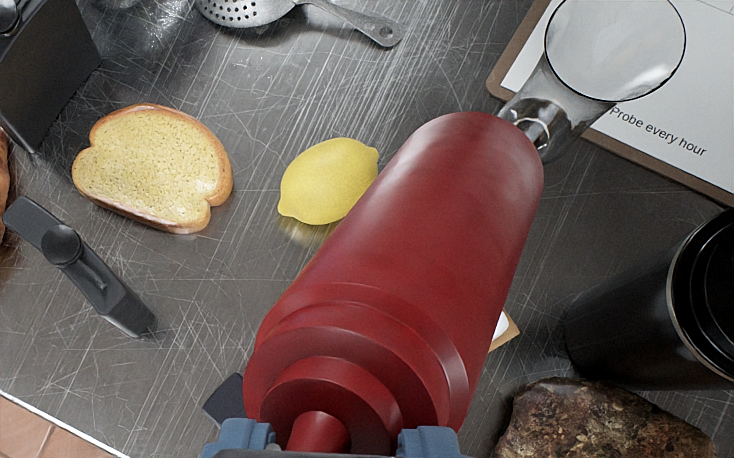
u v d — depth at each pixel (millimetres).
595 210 542
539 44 561
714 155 528
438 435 160
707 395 513
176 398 582
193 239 596
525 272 546
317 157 535
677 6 546
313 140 589
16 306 617
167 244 600
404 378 176
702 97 535
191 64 616
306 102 594
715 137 529
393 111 580
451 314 189
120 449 585
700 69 537
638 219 536
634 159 539
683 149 532
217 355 580
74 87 623
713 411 511
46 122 619
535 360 537
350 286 190
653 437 471
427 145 272
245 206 592
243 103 603
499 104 565
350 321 181
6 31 506
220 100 608
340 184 528
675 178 532
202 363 582
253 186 593
